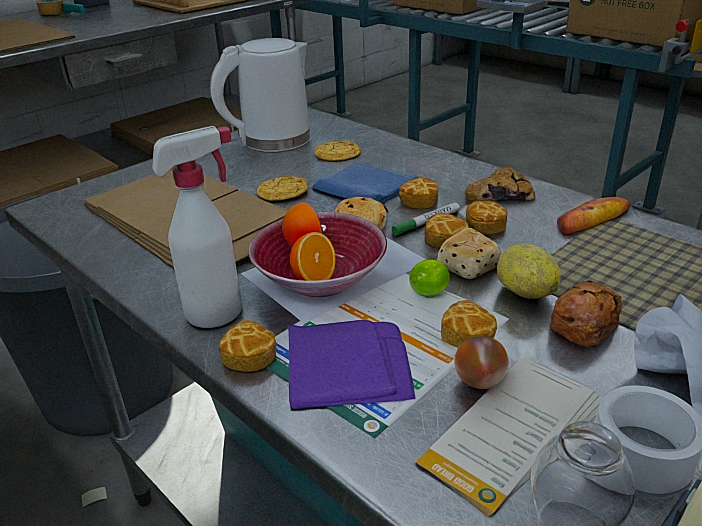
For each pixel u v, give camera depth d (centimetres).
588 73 466.5
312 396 75.1
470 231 98.4
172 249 82.3
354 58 446.8
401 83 464.5
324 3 316.7
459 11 276.1
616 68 450.6
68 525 161.1
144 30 253.8
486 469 65.6
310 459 68.4
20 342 165.4
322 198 120.3
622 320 85.9
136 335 176.1
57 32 246.8
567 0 277.4
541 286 86.7
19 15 282.9
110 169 275.8
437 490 64.2
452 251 94.8
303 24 405.3
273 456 133.2
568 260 98.9
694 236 104.0
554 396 74.0
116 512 163.9
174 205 116.3
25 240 189.8
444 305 90.3
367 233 98.0
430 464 66.4
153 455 146.9
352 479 65.7
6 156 287.8
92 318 133.8
